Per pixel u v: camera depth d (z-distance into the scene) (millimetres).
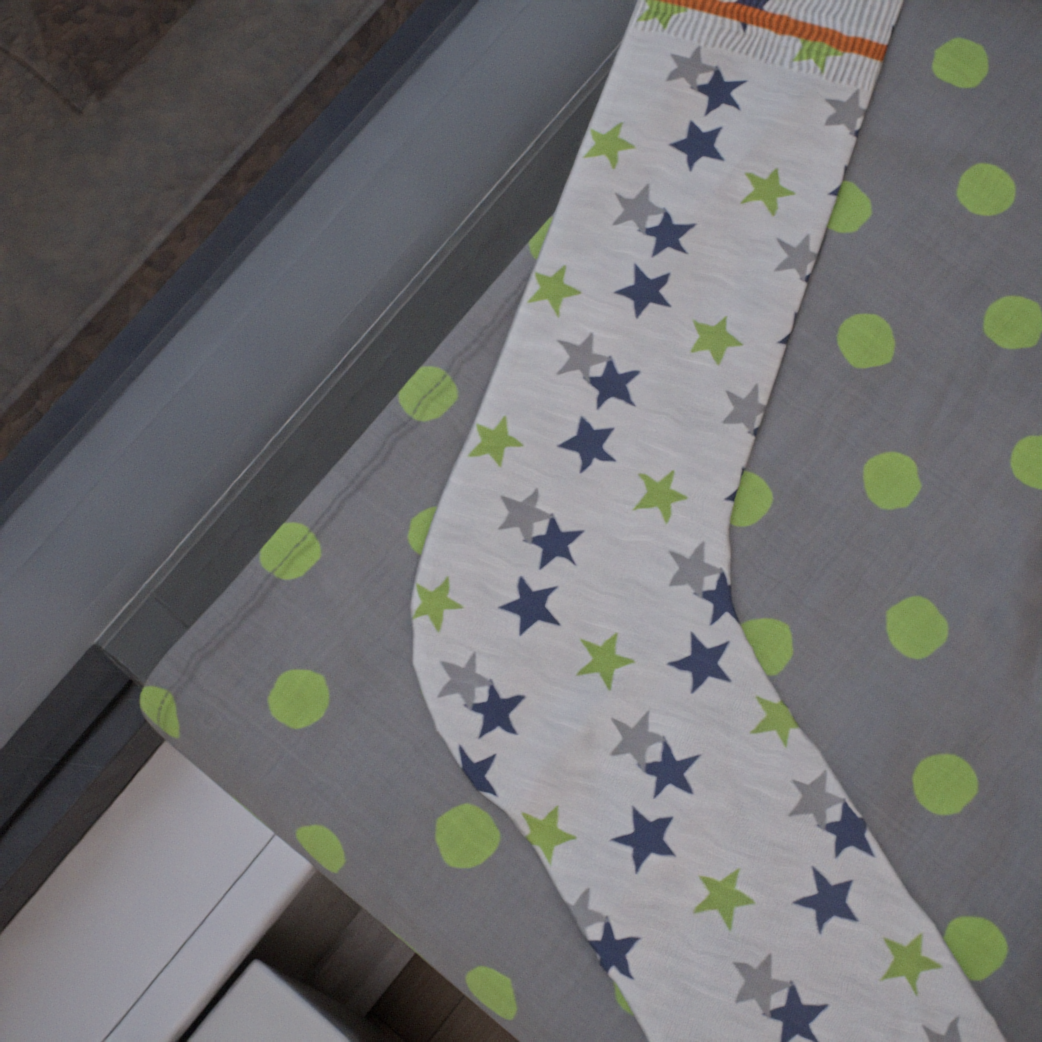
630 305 577
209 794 1028
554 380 570
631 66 605
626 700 537
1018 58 599
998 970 510
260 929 1006
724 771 529
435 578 553
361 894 535
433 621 548
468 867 525
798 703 537
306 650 550
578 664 542
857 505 554
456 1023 1437
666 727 534
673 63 603
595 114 601
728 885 519
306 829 535
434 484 564
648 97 600
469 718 539
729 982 511
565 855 524
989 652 538
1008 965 510
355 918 1333
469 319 581
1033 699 533
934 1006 506
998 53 600
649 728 535
